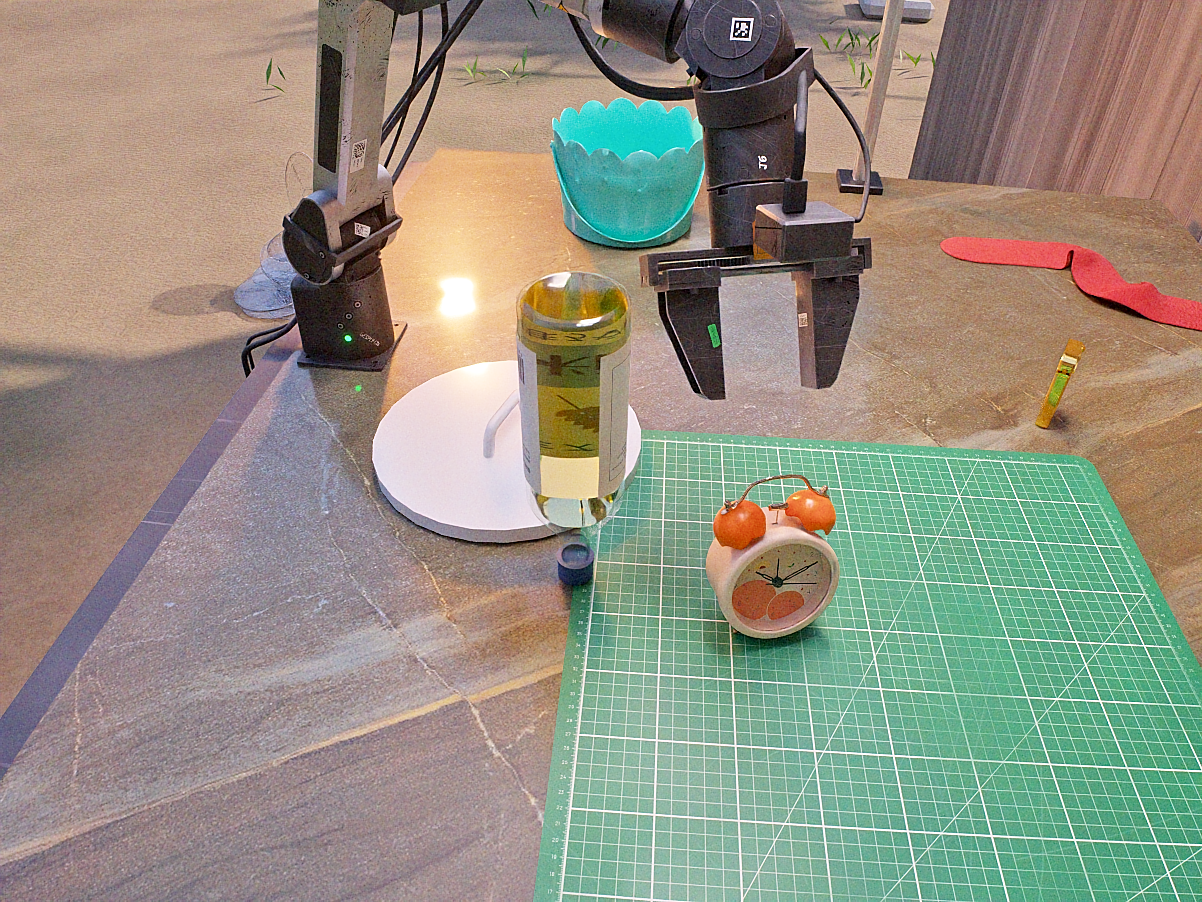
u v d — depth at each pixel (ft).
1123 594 2.108
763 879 1.570
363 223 2.613
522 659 1.950
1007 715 1.841
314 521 2.273
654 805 1.679
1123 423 2.657
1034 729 1.815
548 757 1.764
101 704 1.832
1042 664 1.945
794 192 1.528
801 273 1.851
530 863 1.595
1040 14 6.166
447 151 4.259
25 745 1.750
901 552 2.210
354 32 2.105
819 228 1.508
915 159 9.674
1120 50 4.865
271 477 2.402
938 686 1.898
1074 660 1.953
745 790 1.705
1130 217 3.840
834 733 1.806
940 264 3.437
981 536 2.257
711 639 1.991
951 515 2.317
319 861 1.588
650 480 2.406
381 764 1.744
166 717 1.813
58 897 1.517
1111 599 2.095
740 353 2.915
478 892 1.552
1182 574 2.172
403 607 2.058
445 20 2.585
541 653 1.964
